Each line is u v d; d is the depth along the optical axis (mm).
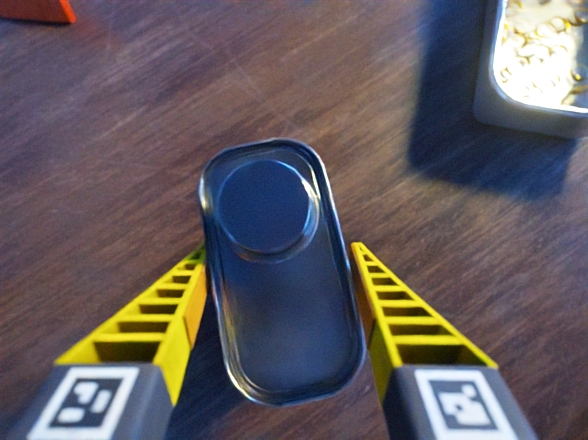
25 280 329
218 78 362
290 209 129
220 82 361
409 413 84
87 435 78
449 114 348
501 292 315
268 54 366
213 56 367
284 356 136
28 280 329
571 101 342
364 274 133
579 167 334
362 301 130
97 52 372
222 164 152
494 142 341
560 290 314
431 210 330
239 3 378
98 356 105
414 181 336
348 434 297
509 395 88
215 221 147
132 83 364
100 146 352
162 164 347
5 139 356
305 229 138
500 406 85
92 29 377
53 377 90
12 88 367
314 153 148
